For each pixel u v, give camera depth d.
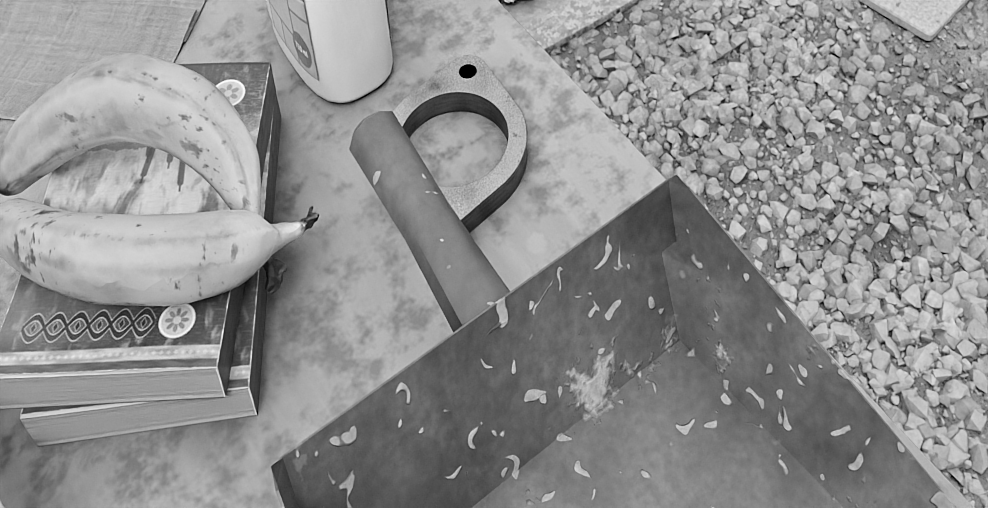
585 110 0.565
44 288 0.454
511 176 0.521
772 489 0.417
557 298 0.419
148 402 0.440
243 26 0.628
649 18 1.471
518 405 0.421
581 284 0.425
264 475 0.436
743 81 1.381
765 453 0.427
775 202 1.241
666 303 0.455
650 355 0.457
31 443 0.452
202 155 0.460
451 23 0.618
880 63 1.388
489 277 0.413
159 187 0.490
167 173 0.495
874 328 1.124
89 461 0.445
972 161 1.278
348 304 0.491
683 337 0.462
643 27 1.466
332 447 0.375
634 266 0.440
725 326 0.441
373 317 0.485
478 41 0.607
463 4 0.629
